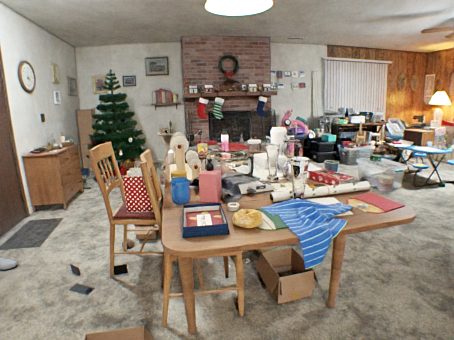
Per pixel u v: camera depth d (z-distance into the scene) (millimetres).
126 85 5258
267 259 1840
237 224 930
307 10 3505
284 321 1434
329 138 5100
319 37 5089
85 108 5228
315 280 1773
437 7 3189
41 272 1915
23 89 3055
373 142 5088
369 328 1321
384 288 1618
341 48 5823
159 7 3261
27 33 3153
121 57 5130
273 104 5862
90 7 3026
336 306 1510
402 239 2197
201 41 4932
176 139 1491
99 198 3604
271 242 838
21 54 3013
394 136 4671
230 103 5287
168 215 1061
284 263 1881
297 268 1791
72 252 2218
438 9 3259
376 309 1449
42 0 2665
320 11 3529
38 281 1804
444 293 1513
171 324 1444
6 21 2708
